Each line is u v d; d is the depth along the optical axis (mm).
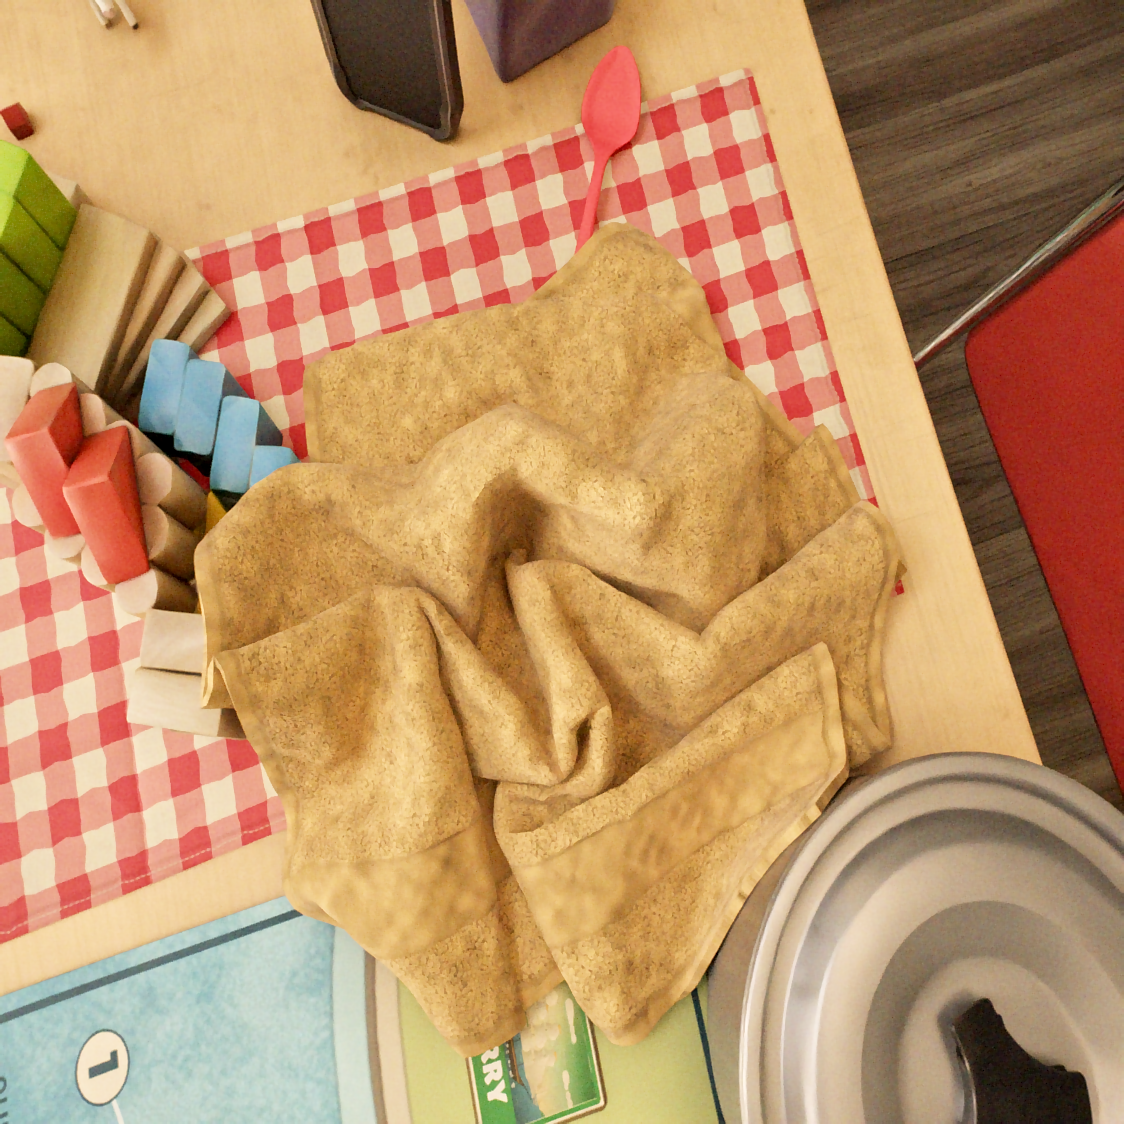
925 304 1307
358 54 473
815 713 424
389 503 408
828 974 330
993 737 456
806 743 426
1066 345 579
